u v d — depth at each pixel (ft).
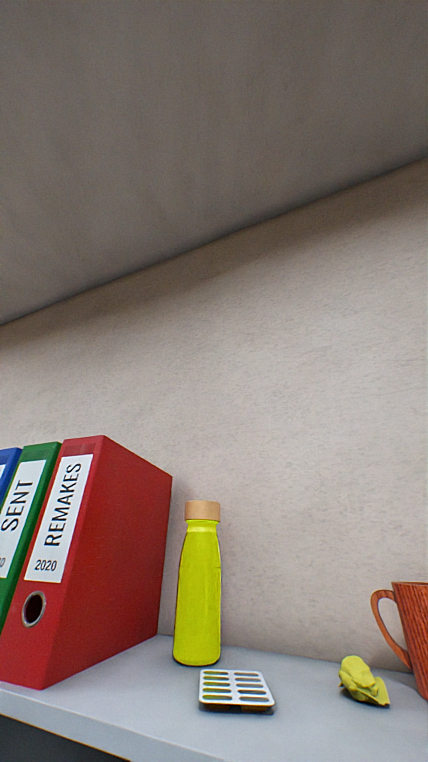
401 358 1.821
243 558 1.619
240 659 1.250
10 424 3.243
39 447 1.484
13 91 2.376
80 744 1.154
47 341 3.880
